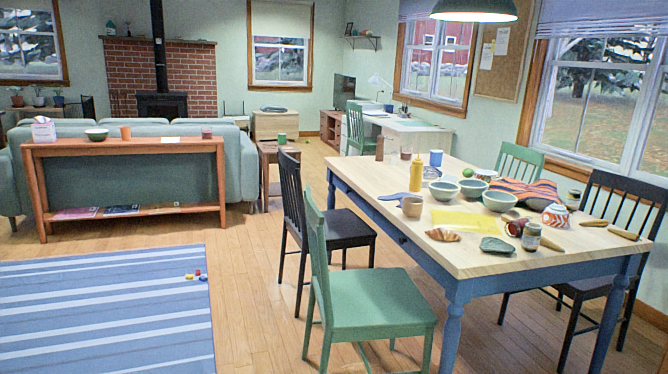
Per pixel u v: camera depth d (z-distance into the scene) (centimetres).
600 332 179.6
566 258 149.9
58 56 572.0
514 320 236.6
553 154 304.1
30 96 571.1
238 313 230.4
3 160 291.7
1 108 564.8
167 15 593.4
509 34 331.2
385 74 547.5
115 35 572.8
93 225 330.7
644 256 196.9
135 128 314.8
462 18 208.1
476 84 372.7
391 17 522.6
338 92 649.9
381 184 218.8
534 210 191.8
